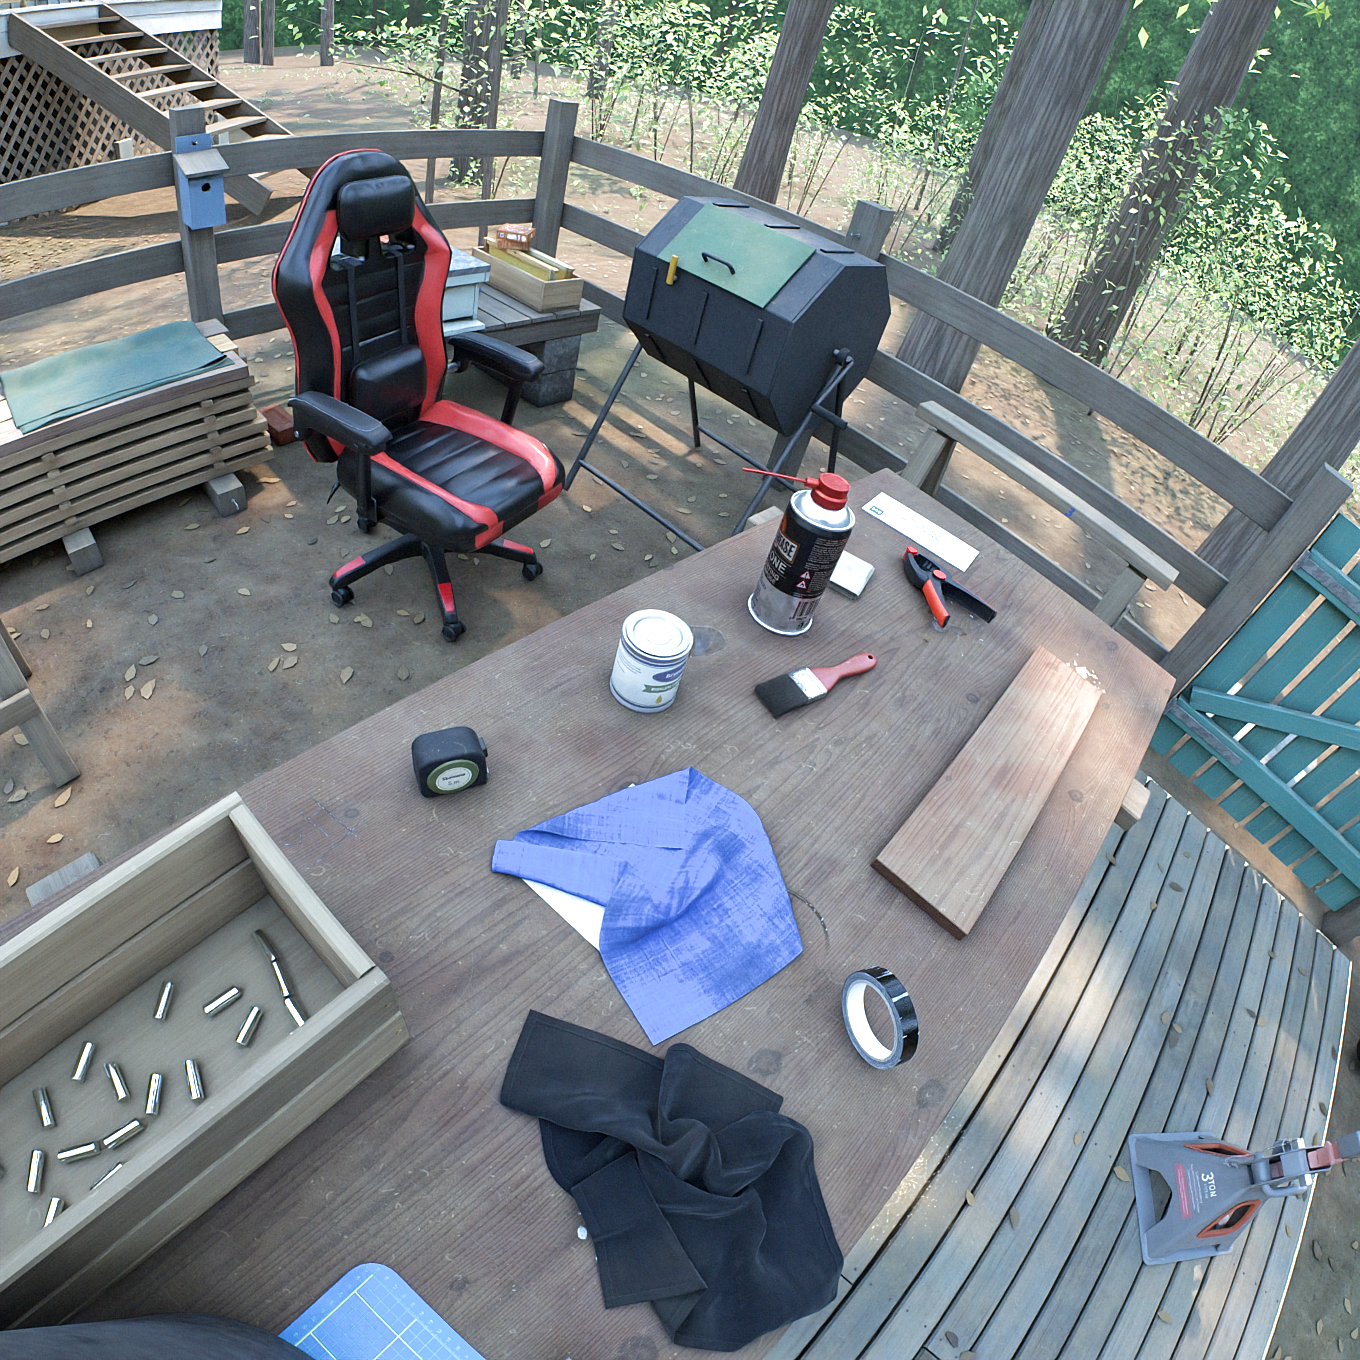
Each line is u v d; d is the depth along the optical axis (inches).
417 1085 23.04
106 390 67.30
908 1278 45.79
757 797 34.39
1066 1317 44.52
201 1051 20.72
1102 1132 55.79
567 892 28.89
